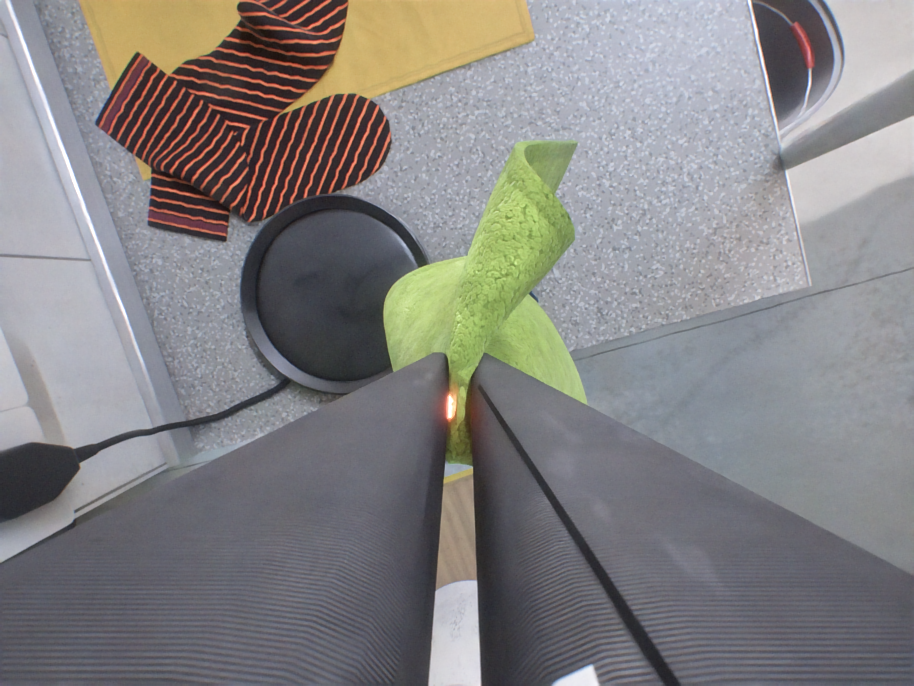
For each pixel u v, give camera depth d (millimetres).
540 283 452
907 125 1172
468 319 88
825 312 1242
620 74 423
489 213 91
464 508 591
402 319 175
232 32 439
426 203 450
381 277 447
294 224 447
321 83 443
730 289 440
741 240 434
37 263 400
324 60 433
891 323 1234
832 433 1281
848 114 319
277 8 434
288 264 452
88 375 418
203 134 451
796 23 954
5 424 303
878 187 1195
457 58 431
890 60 1157
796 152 396
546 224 87
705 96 420
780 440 1293
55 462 302
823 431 1282
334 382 463
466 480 587
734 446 1305
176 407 488
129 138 461
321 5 431
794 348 1260
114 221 476
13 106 419
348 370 461
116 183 471
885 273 1219
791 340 1258
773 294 437
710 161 427
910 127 1172
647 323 449
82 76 460
